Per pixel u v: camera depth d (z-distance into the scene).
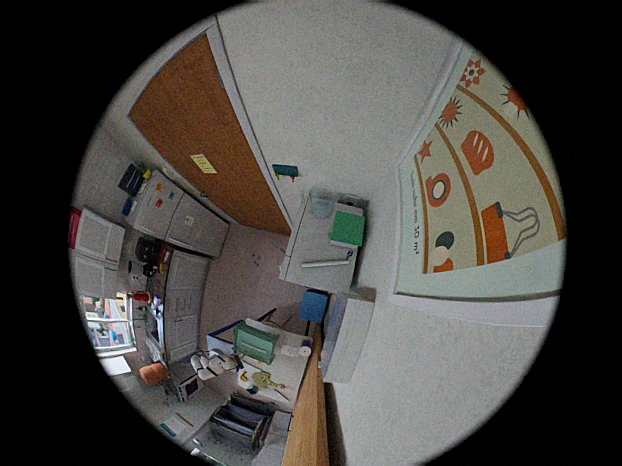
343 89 0.238
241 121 0.369
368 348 0.306
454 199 0.142
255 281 1.834
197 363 0.501
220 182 0.875
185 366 1.091
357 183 0.638
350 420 0.157
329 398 0.361
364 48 0.099
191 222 1.222
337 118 0.342
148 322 0.758
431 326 0.143
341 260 0.624
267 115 0.357
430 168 0.205
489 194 0.075
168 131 0.329
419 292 0.192
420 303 0.171
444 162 0.160
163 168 0.622
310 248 0.655
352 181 0.635
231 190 0.980
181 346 1.033
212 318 1.649
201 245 1.458
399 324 0.227
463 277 0.109
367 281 0.505
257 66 0.165
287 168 0.626
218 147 0.520
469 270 0.102
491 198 0.073
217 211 1.635
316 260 0.640
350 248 0.655
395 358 0.185
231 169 0.706
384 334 0.264
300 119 0.368
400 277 0.271
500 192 0.057
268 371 0.876
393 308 0.273
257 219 1.581
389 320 0.270
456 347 0.081
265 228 1.897
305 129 0.408
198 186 0.983
